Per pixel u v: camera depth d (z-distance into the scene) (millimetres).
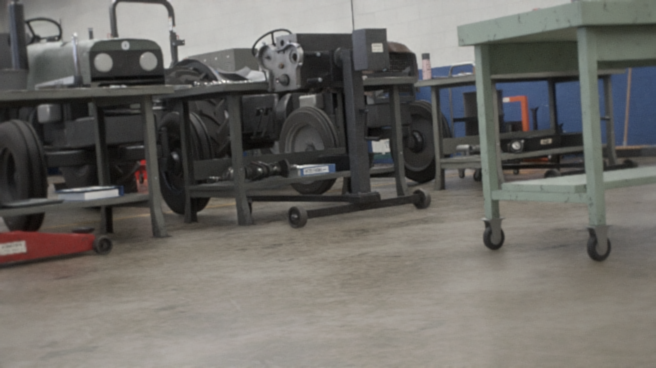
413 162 9110
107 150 6882
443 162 7865
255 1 15898
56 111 7132
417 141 8959
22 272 4640
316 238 5147
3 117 7660
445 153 7939
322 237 5173
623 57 3705
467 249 4281
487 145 4153
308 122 8193
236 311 3200
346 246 4709
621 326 2566
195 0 17074
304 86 6046
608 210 5453
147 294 3693
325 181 8102
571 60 4370
